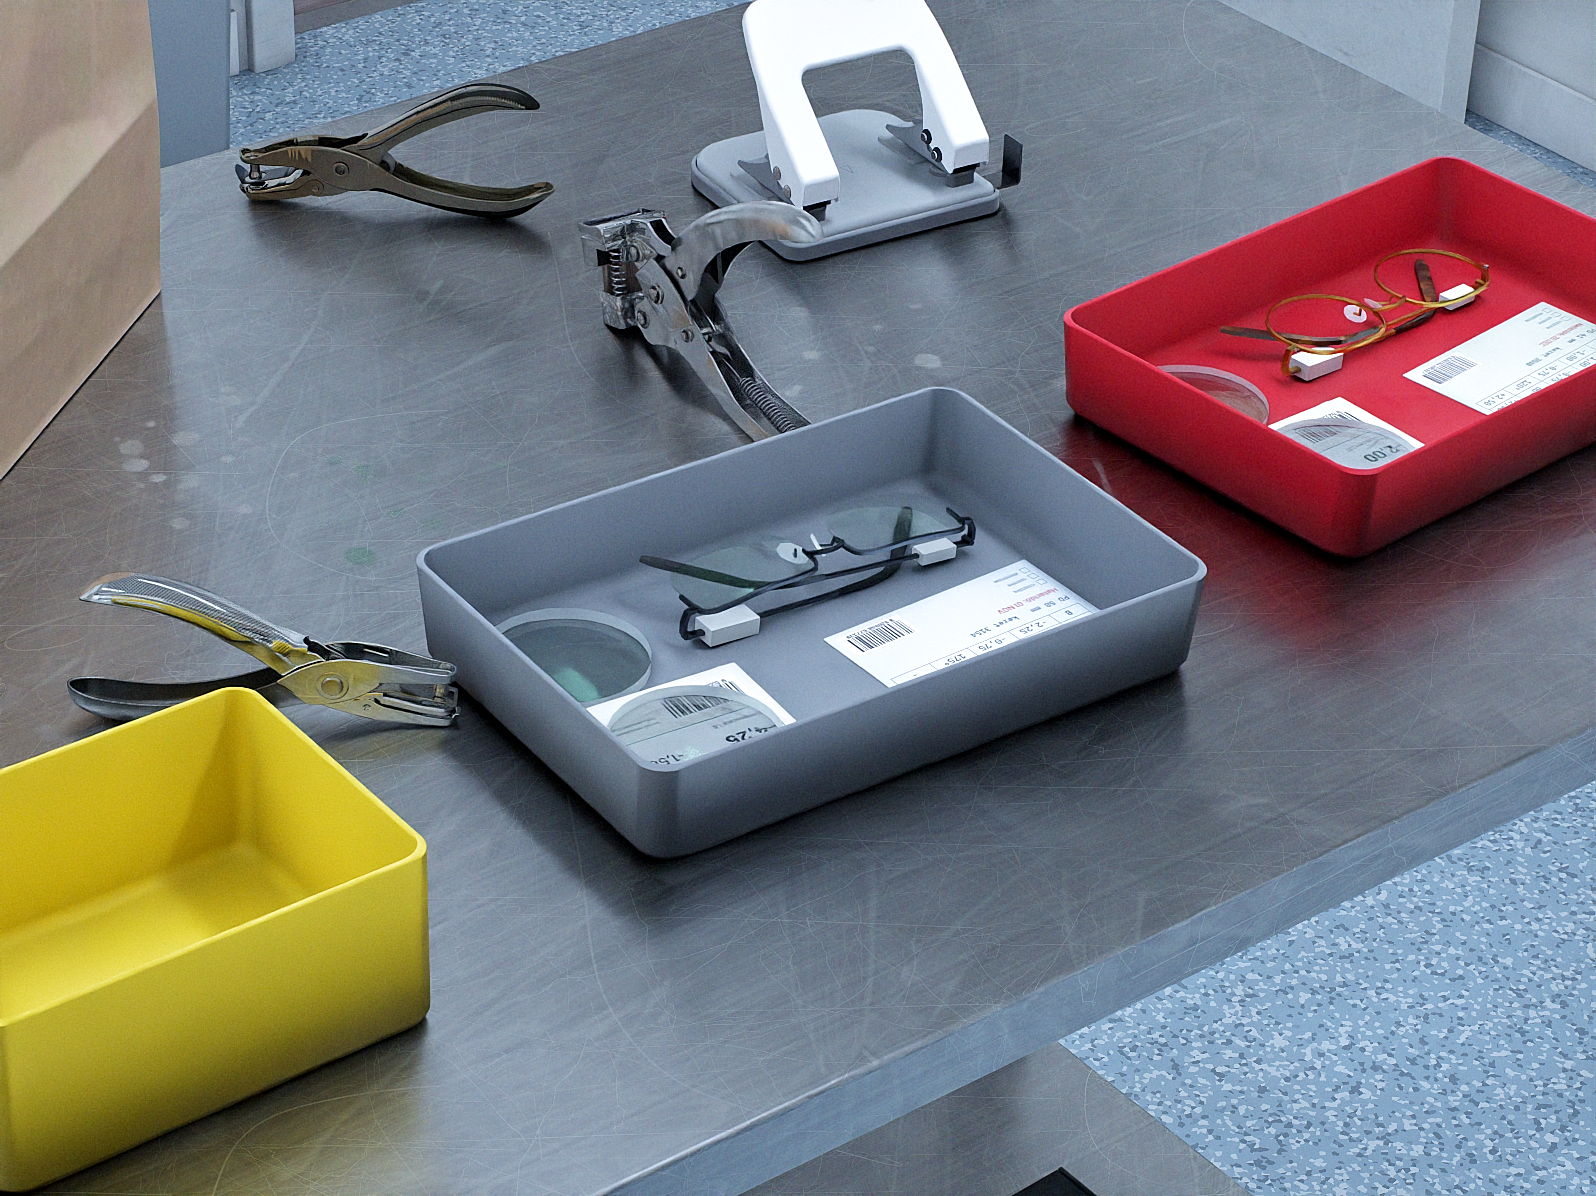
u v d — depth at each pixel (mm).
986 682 1411
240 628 1407
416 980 1274
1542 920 2855
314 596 1506
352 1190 1219
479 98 1741
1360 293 1733
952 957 1328
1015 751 1432
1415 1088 2689
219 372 1651
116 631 1481
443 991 1304
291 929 1228
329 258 1740
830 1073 1274
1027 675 1422
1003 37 1961
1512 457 1588
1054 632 1419
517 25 4119
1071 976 1325
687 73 1914
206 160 1818
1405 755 1438
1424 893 2879
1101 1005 1346
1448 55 3854
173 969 1204
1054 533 1532
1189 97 1908
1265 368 1673
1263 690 1471
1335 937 2831
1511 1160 2629
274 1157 1231
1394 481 1533
